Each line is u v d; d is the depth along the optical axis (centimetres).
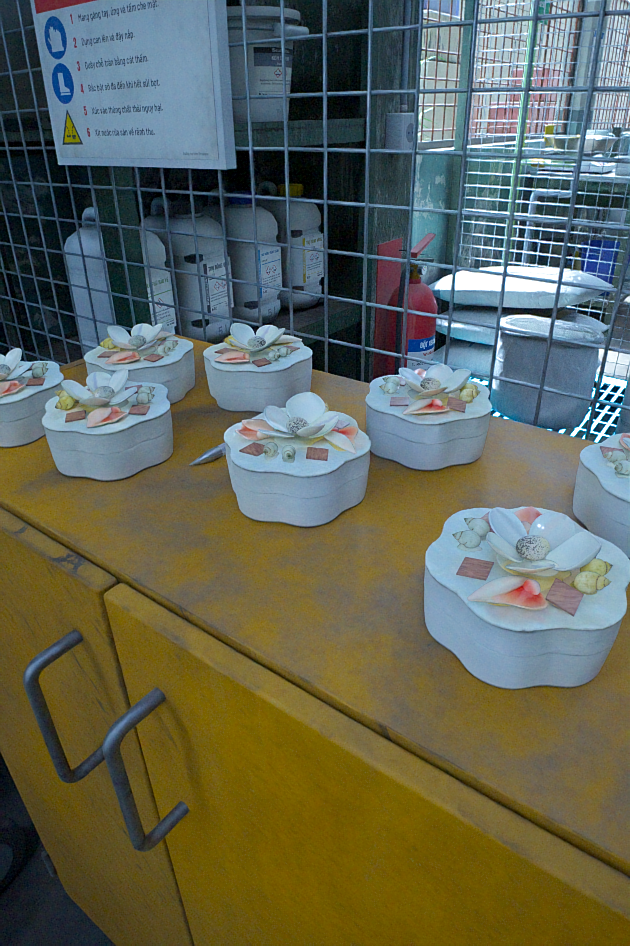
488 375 61.6
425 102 547.9
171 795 44.5
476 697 29.5
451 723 28.2
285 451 40.4
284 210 136.9
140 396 48.5
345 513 43.1
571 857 23.1
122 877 66.1
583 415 211.8
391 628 33.5
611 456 39.2
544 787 25.4
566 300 219.6
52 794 69.3
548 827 24.4
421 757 27.5
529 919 24.8
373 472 47.9
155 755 42.9
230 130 66.4
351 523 42.1
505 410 222.6
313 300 149.4
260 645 32.6
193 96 66.0
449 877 27.0
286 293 145.4
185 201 116.6
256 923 45.6
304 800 32.2
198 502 44.7
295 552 39.5
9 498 45.5
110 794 54.3
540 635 27.7
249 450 41.8
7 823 100.9
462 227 273.0
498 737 27.5
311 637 33.1
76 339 134.7
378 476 47.4
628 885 22.1
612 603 28.7
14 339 122.8
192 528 41.9
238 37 114.0
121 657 39.0
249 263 129.4
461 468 48.2
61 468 47.9
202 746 37.2
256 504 41.5
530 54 47.3
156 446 48.4
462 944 28.8
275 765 32.5
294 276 143.1
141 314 98.7
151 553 39.6
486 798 25.4
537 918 24.4
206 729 35.8
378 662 31.5
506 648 28.2
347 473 41.5
